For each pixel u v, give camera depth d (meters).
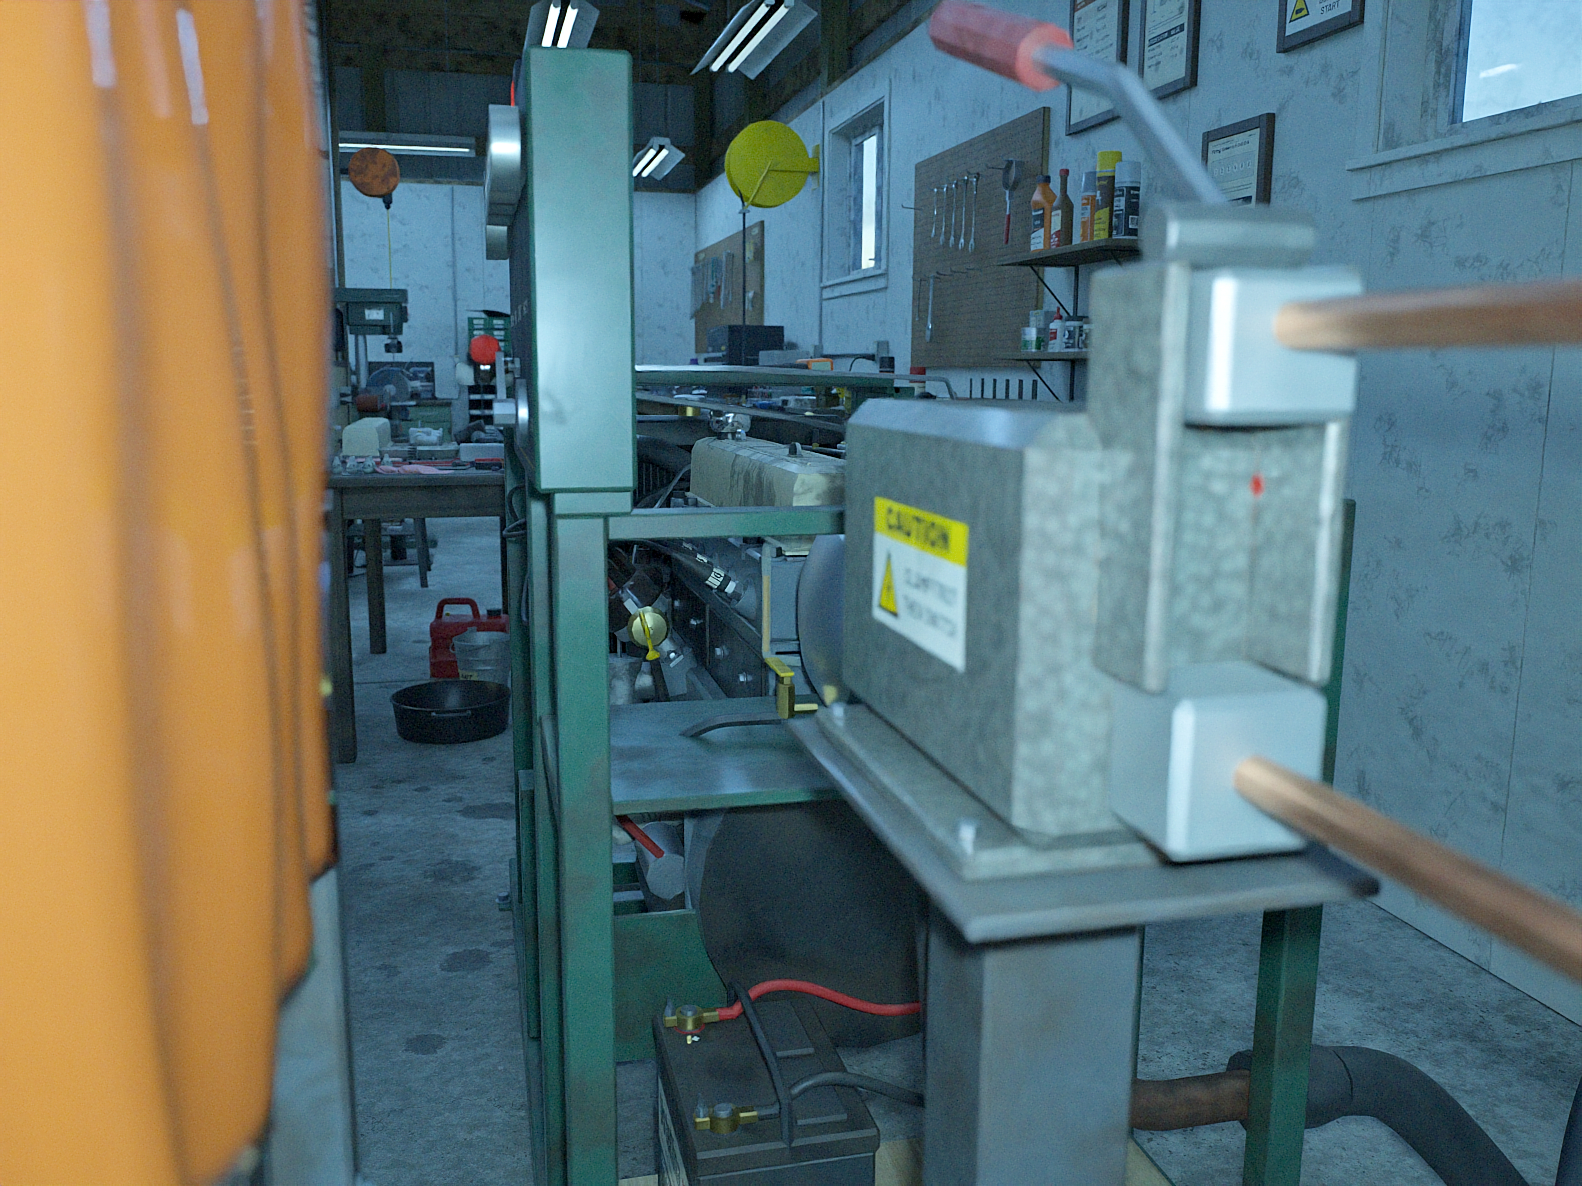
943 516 0.537
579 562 0.978
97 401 0.204
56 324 0.194
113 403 0.211
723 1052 1.292
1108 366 0.442
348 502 3.465
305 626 0.462
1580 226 2.109
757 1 5.104
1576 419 2.131
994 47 0.579
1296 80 2.816
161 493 0.257
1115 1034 0.582
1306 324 0.380
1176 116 3.295
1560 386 2.160
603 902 1.027
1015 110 4.250
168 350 0.259
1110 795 0.466
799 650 1.459
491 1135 1.846
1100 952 0.573
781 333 7.133
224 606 0.280
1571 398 2.139
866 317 5.912
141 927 0.225
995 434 0.490
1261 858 0.510
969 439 0.508
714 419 1.994
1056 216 3.663
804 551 1.452
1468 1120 1.409
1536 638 2.228
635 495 2.435
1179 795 0.423
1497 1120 1.894
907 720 0.591
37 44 0.187
